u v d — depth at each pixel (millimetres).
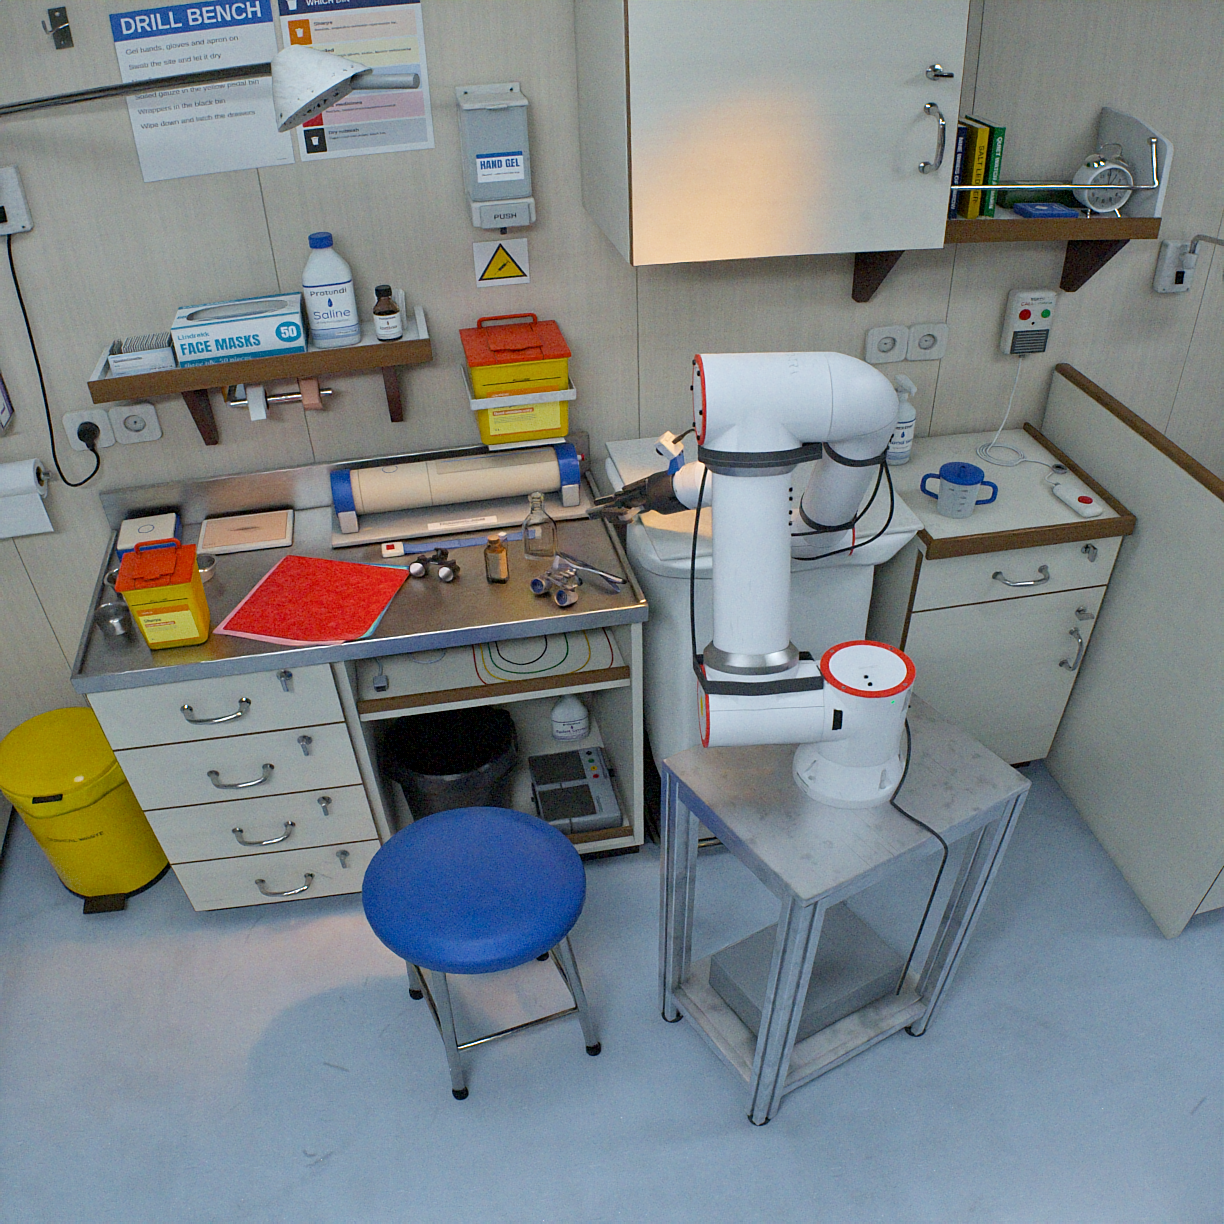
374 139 1677
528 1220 1675
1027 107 1824
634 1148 1784
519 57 1633
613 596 1825
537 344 1841
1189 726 1947
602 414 2101
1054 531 1942
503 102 1585
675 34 1322
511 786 2397
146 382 1703
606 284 1926
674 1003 1916
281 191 1705
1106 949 2078
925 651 2115
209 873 2063
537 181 1777
